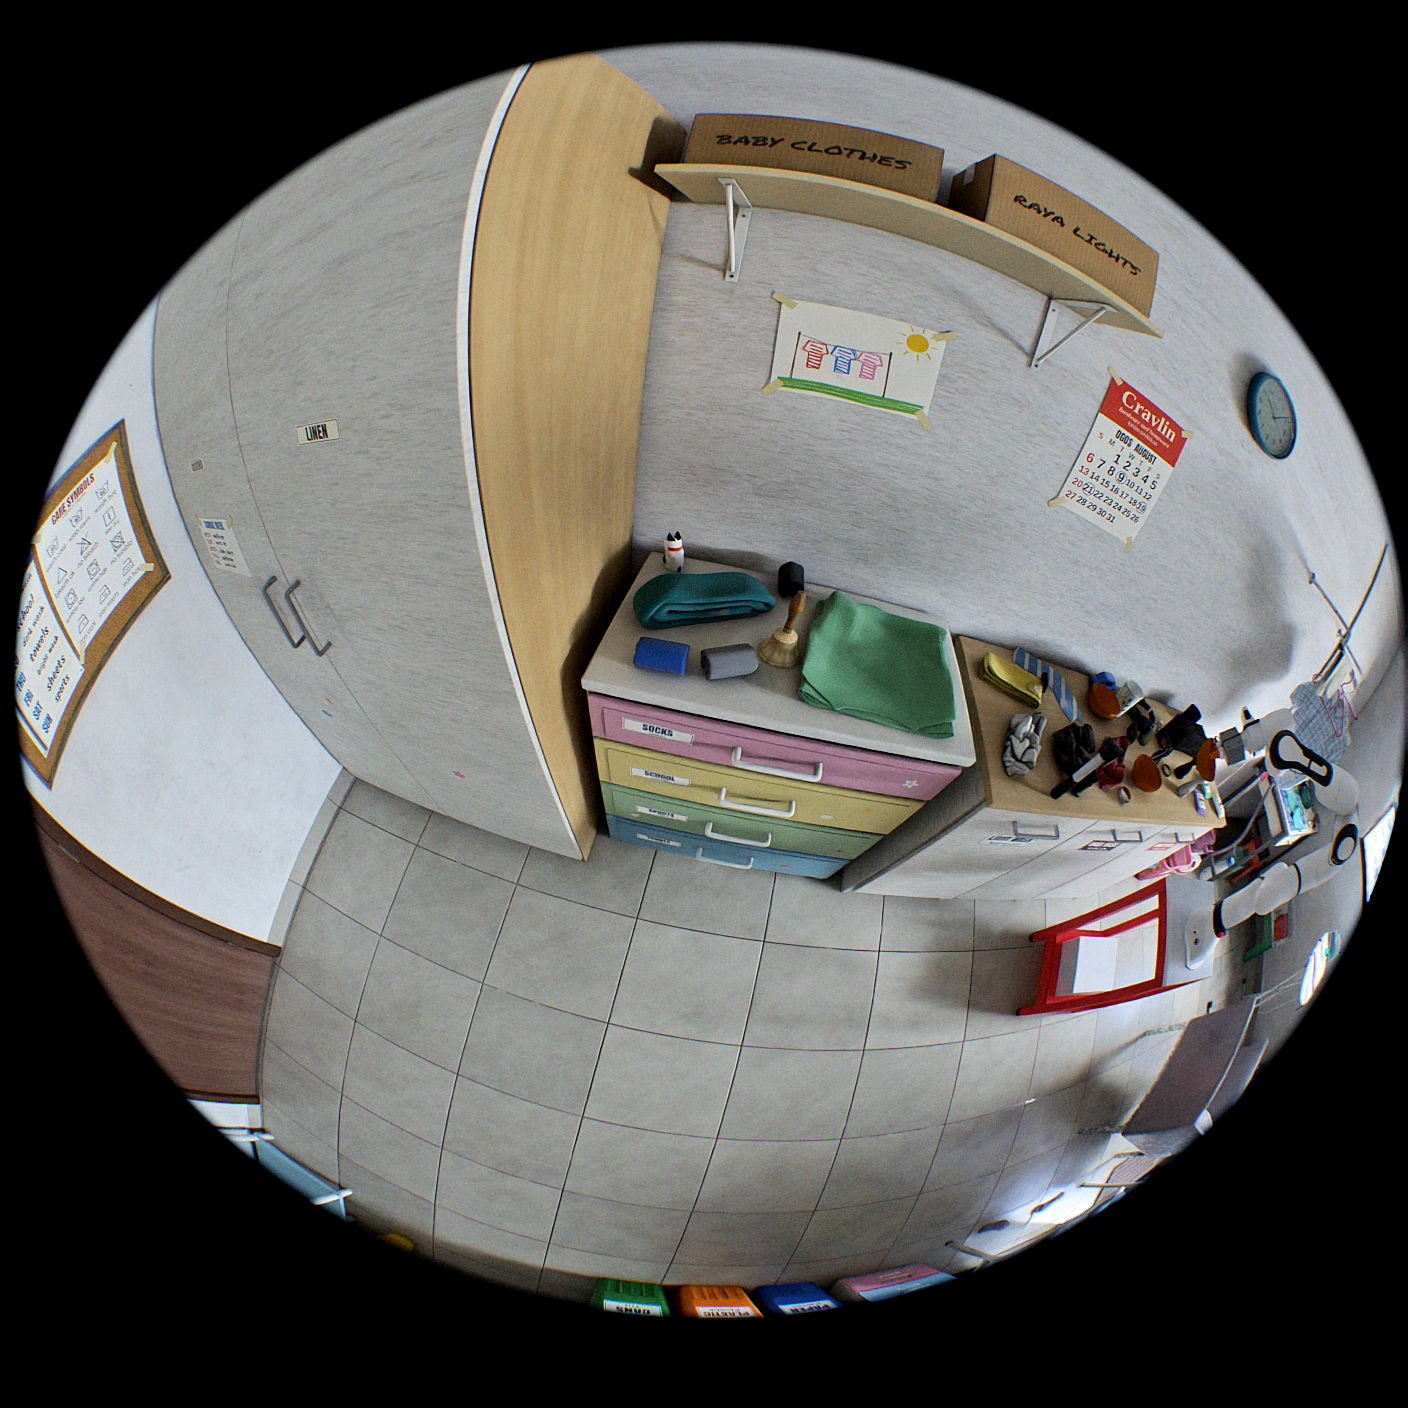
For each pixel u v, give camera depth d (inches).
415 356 10.61
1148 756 32.43
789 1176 25.60
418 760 39.12
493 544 18.59
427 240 6.53
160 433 10.17
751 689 32.54
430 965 41.19
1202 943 20.68
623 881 54.57
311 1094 18.14
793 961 49.40
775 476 35.10
